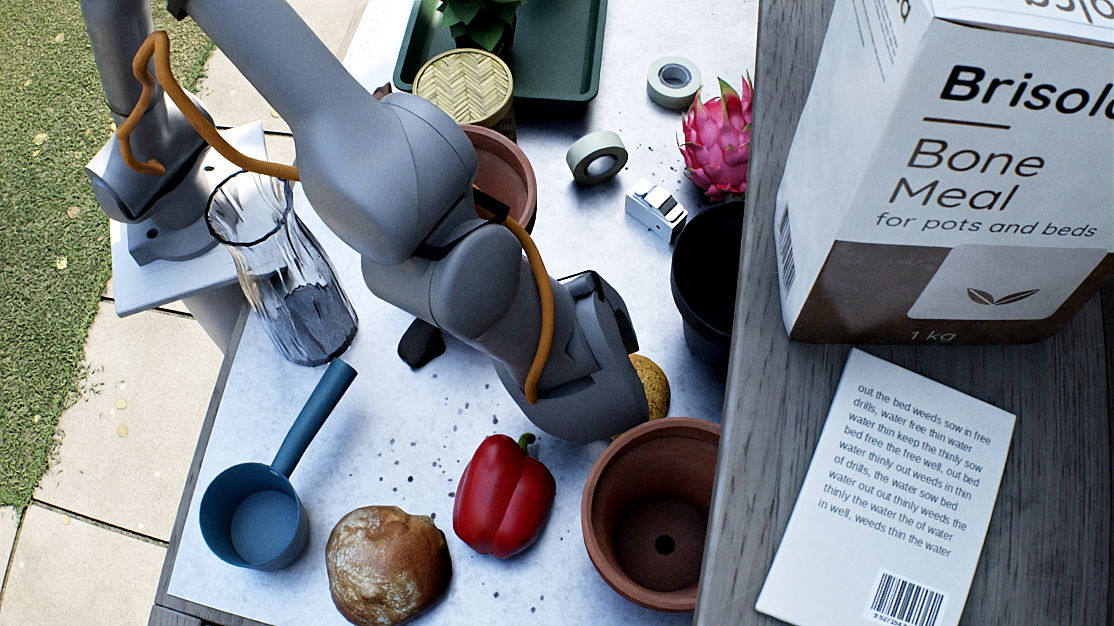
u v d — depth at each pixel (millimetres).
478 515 675
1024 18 198
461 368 799
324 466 762
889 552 318
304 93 424
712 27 966
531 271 562
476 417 779
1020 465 334
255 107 2024
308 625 701
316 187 445
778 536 327
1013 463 335
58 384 1723
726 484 337
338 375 730
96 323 1790
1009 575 315
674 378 789
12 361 1752
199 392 1718
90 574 1554
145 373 1738
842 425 341
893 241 286
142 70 430
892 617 307
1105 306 358
